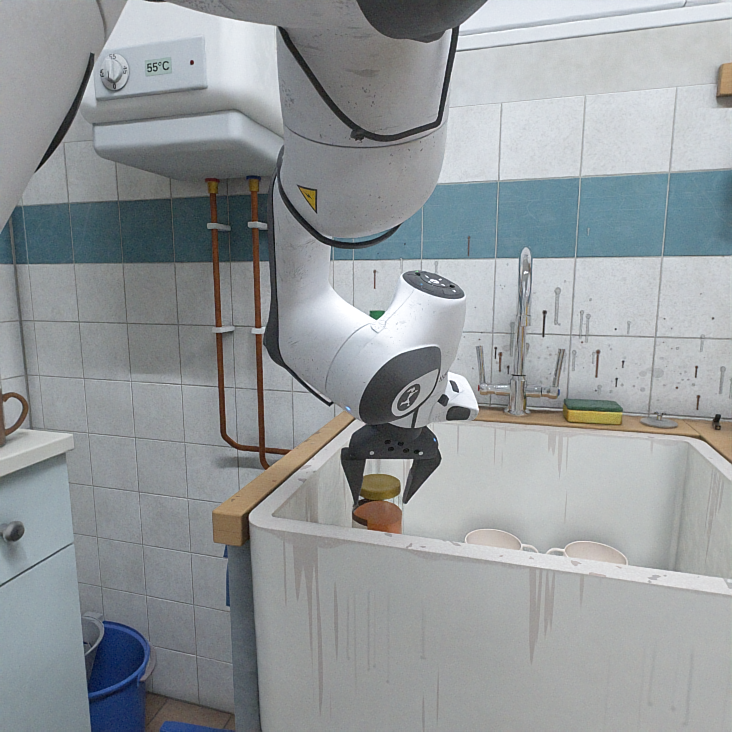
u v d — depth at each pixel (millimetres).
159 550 1382
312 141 313
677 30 900
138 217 1250
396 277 1098
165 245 1241
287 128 327
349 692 564
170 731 1275
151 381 1310
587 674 487
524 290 795
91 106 893
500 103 994
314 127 305
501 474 959
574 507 930
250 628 636
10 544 851
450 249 1059
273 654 584
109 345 1329
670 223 944
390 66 274
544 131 979
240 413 1252
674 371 978
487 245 1037
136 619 1440
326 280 528
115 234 1275
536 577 485
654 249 957
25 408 898
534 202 1002
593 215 977
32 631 898
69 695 982
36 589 903
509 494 960
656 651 465
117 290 1298
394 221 357
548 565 484
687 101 910
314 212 360
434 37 233
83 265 1315
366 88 281
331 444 843
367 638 546
